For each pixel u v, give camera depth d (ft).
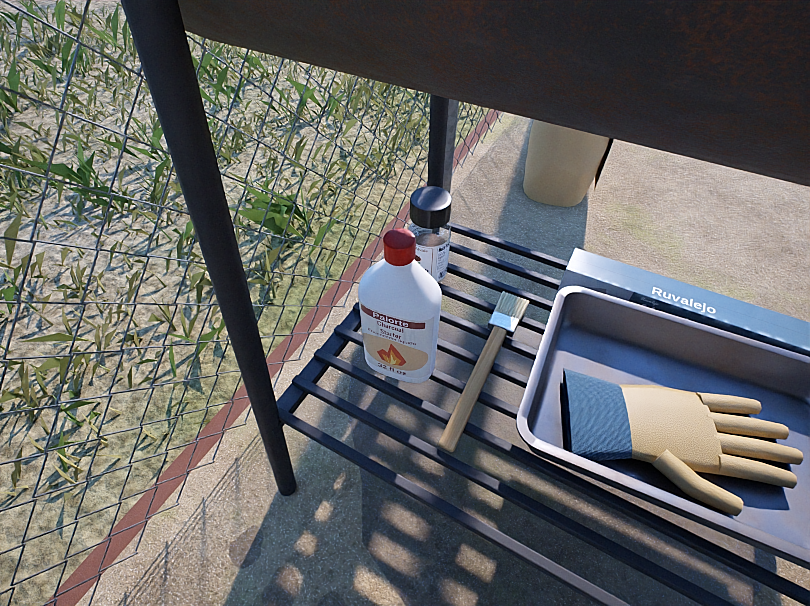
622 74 0.527
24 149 4.593
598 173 3.718
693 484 1.522
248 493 2.269
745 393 1.839
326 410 2.572
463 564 2.062
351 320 2.155
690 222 3.683
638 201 3.870
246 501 2.244
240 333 1.356
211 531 2.153
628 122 0.647
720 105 0.516
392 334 1.650
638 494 1.528
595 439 1.642
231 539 2.131
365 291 1.559
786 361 1.762
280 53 0.998
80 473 2.439
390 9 0.589
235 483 2.302
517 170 4.184
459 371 2.743
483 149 4.427
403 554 2.089
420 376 1.827
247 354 1.430
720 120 0.549
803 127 0.499
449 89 0.796
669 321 1.874
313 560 2.073
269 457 1.966
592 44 0.502
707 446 1.610
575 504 2.234
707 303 1.949
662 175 4.130
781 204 3.842
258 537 2.136
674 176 4.119
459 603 1.963
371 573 2.038
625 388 1.777
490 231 3.609
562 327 2.054
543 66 0.577
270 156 4.352
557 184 3.652
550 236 3.569
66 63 5.757
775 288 3.198
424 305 1.511
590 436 1.649
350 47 0.752
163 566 2.057
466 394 1.808
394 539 2.130
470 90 0.746
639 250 3.460
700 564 2.061
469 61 0.641
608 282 2.031
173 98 0.860
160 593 1.988
